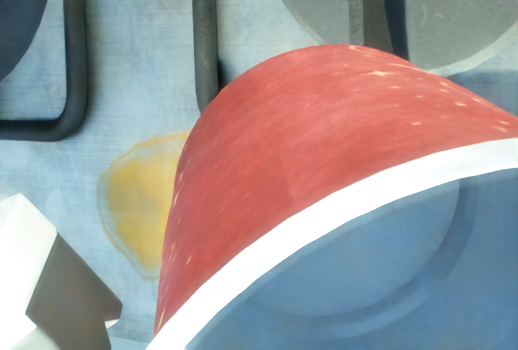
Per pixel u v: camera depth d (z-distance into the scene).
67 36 0.608
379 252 0.210
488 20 0.465
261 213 0.115
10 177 0.670
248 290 0.211
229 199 0.132
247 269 0.092
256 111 0.159
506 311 0.185
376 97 0.141
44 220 0.114
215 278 0.093
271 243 0.092
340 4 0.510
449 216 0.209
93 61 0.614
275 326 0.208
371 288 0.212
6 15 0.650
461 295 0.199
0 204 0.117
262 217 0.114
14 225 0.109
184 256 0.135
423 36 0.486
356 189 0.091
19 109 0.657
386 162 0.110
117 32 0.600
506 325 0.184
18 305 0.102
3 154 0.671
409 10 0.489
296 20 0.528
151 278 0.611
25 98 0.652
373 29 0.466
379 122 0.128
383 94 0.142
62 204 0.646
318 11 0.518
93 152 0.624
